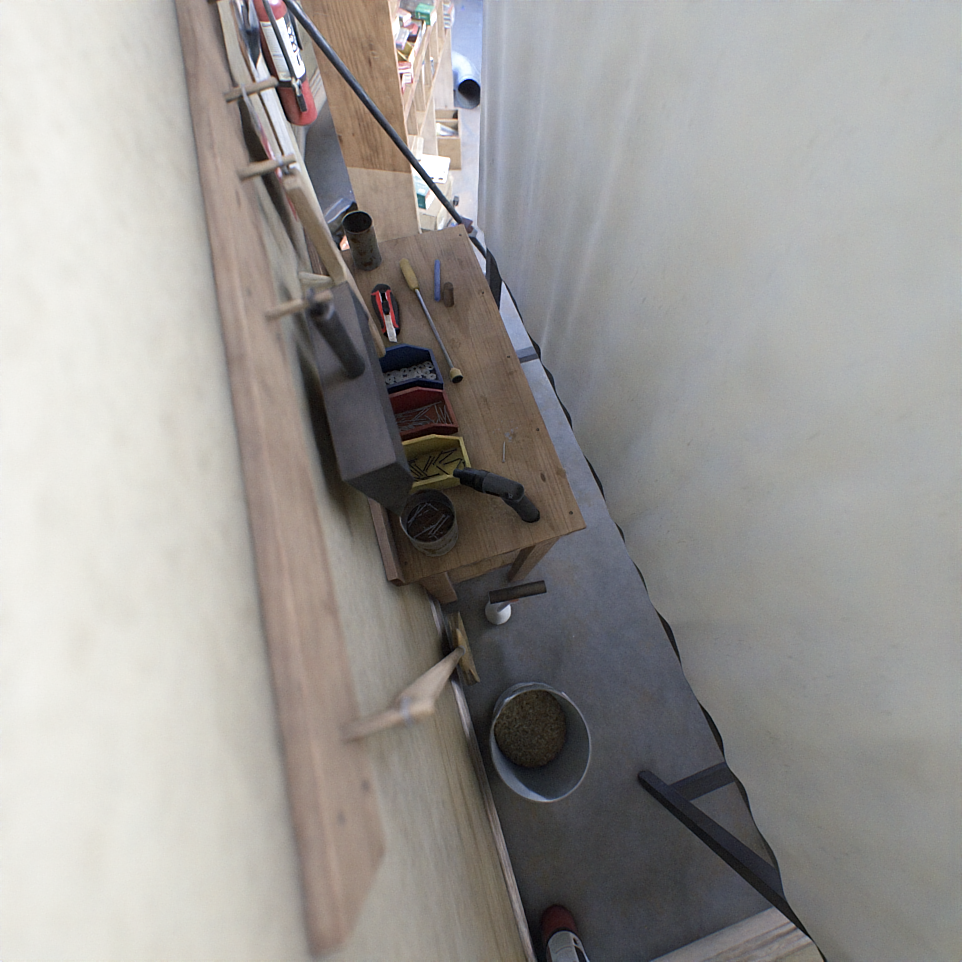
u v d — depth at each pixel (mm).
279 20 1261
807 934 746
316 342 526
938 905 447
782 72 340
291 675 253
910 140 278
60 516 145
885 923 532
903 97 277
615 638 1655
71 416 162
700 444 578
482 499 910
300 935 209
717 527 603
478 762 1406
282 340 439
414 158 1445
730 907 1386
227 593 234
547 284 909
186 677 183
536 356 1844
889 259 311
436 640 1385
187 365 265
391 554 779
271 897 196
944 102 258
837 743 511
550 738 1438
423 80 1996
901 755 431
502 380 1009
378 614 610
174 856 150
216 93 469
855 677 450
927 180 276
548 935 1265
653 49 449
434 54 2111
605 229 633
